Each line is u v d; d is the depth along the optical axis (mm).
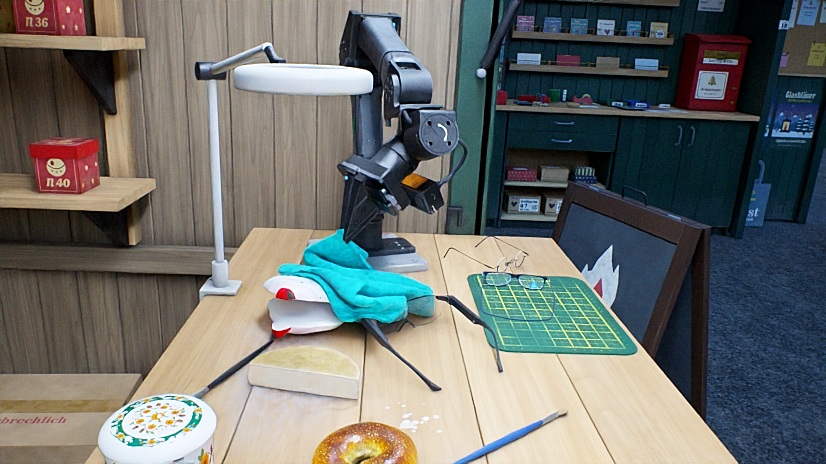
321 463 587
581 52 4711
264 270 1122
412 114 852
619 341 901
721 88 4523
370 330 831
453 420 699
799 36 4689
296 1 1288
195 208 1417
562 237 2011
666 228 1624
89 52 1177
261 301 990
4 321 1496
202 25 1299
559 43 4689
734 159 4448
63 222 1421
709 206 4551
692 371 1746
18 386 1417
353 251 922
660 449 663
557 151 4872
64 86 1330
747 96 4485
